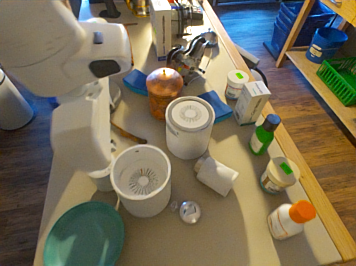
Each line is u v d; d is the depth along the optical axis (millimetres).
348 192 1428
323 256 416
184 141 474
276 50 2342
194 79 724
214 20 972
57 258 398
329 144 1659
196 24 947
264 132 490
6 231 1238
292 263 408
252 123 607
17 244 1200
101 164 275
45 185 1409
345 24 1943
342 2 1437
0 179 1426
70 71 219
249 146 562
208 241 427
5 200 1344
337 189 1443
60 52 205
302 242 430
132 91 681
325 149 1630
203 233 436
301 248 424
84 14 979
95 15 975
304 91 2017
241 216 458
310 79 1817
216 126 604
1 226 1253
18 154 1543
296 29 1890
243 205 472
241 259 410
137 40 859
